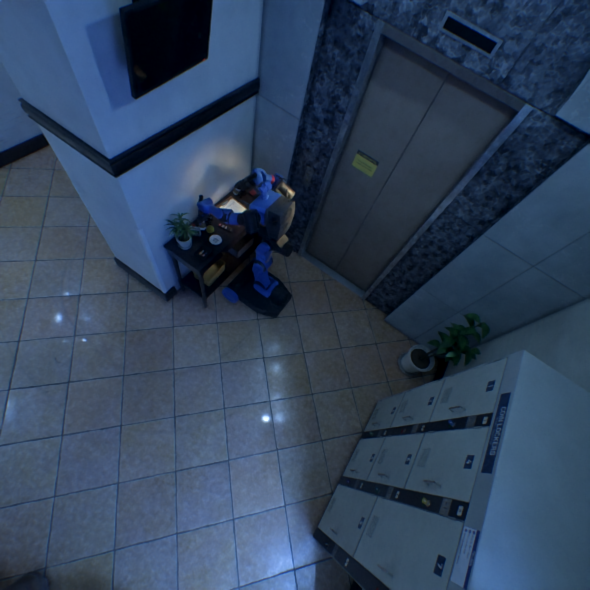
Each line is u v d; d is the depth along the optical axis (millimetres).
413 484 1662
